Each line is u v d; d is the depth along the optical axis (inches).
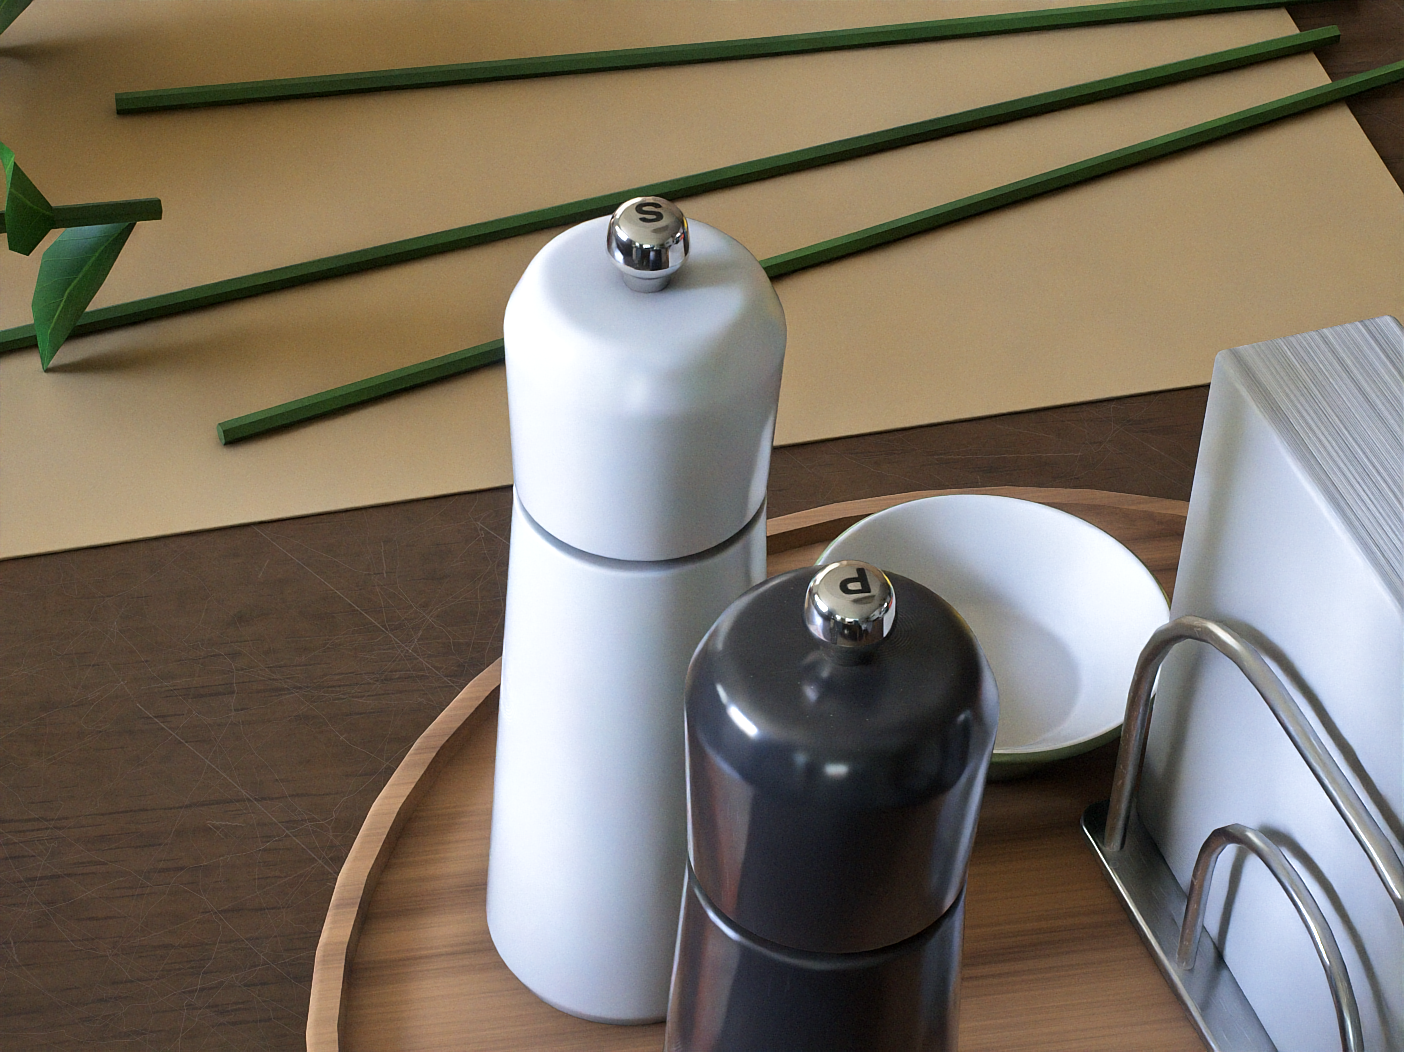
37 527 32.47
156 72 37.62
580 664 24.55
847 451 33.68
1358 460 24.43
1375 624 23.69
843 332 34.89
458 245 35.57
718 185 36.43
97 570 32.15
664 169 36.70
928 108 37.63
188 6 38.52
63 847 29.72
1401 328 25.50
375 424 33.66
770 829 20.68
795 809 20.46
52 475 32.99
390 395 33.97
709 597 24.23
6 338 34.12
